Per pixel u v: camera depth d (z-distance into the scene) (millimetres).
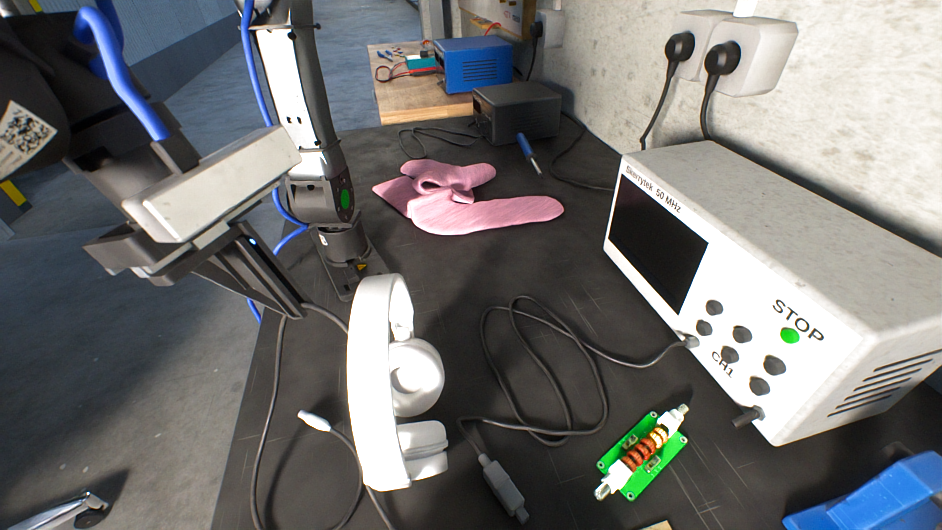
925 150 379
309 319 495
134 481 1170
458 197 682
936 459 248
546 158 850
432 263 576
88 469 1203
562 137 941
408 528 313
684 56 569
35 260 2060
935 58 361
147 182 225
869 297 277
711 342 393
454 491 333
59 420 1334
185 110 4030
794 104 489
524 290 525
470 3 1668
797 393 311
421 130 1006
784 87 497
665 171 439
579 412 386
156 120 187
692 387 404
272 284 274
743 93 505
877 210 426
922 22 365
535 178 778
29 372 1495
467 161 850
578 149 883
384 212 694
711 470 340
